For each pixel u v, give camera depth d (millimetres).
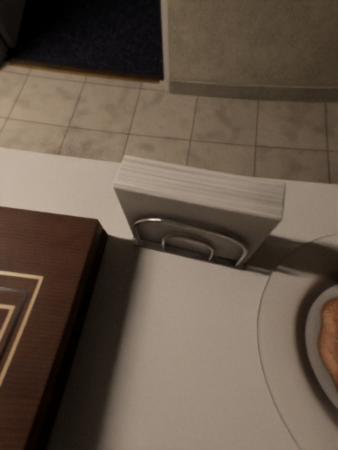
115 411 273
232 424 266
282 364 267
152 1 1817
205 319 304
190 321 303
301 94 1389
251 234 247
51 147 1367
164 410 272
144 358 290
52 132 1407
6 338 258
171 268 329
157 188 228
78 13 1790
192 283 321
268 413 269
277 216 213
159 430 266
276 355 269
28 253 292
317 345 278
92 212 366
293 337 278
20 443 227
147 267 331
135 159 241
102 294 319
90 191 380
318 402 257
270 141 1333
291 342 276
